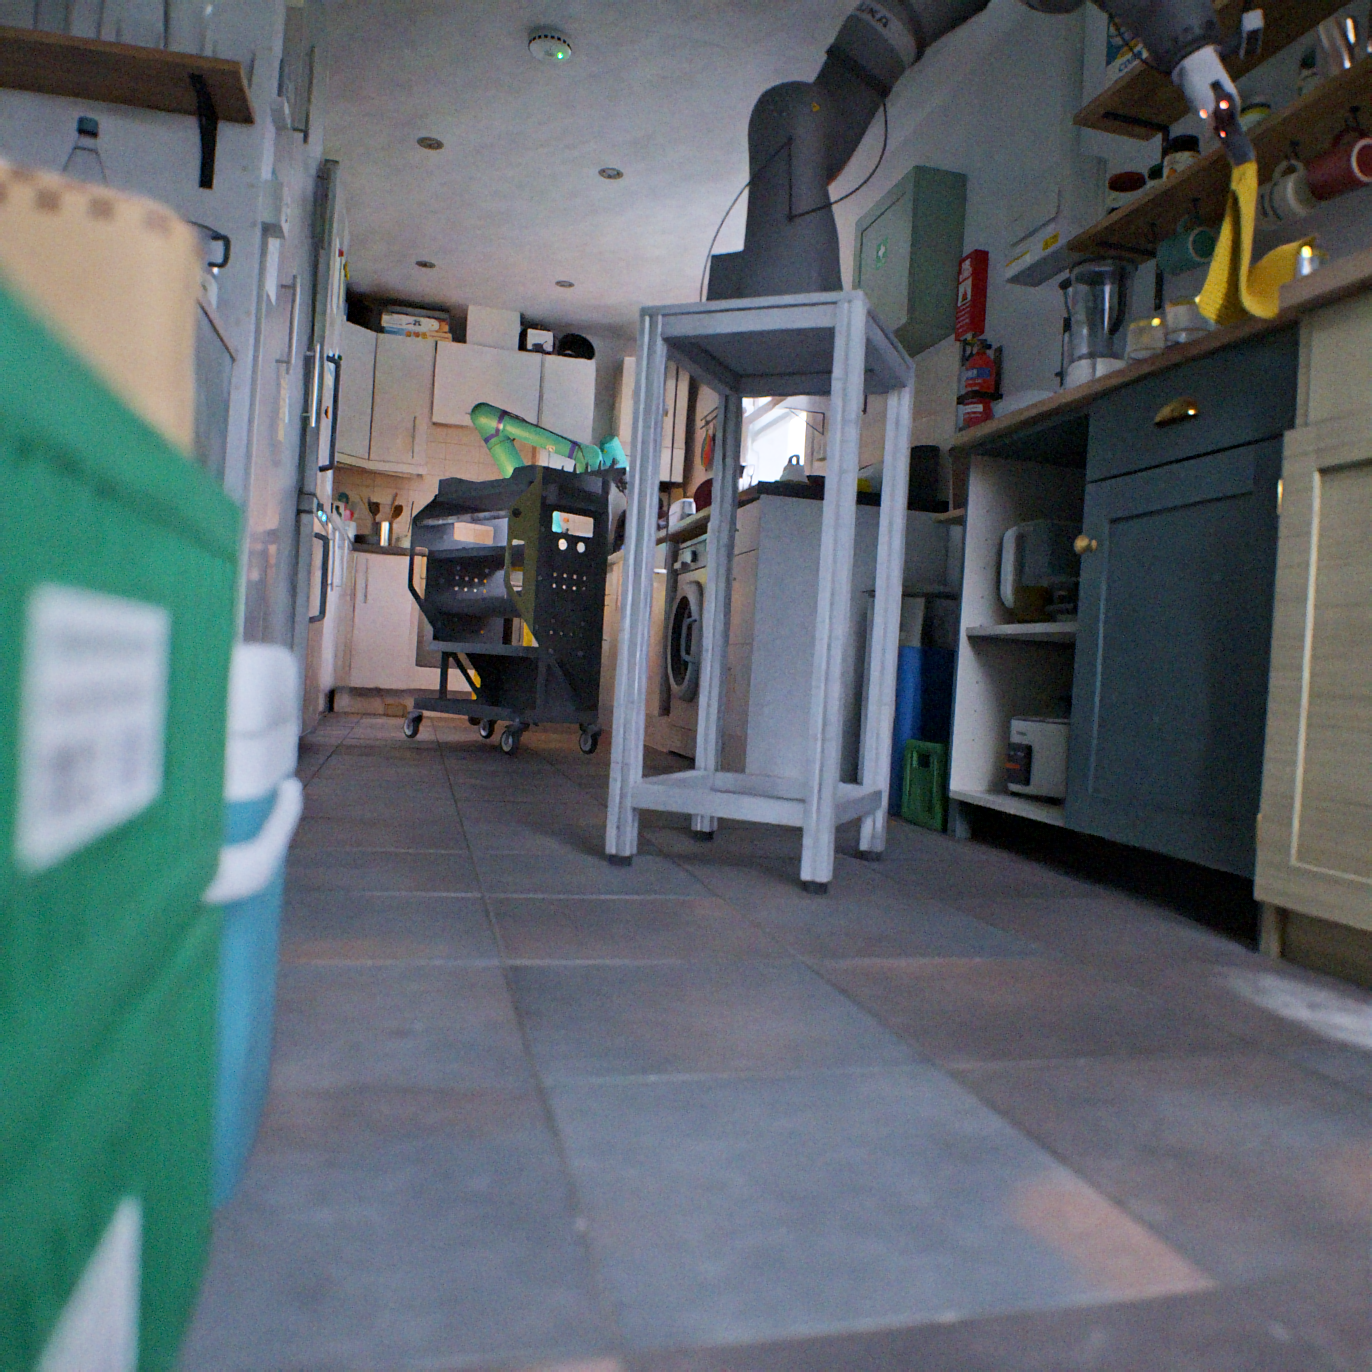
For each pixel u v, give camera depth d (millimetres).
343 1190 660
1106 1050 1016
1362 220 1905
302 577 3236
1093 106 2386
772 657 3254
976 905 1677
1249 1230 674
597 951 1270
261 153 2080
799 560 3268
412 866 1708
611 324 6491
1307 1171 766
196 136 2049
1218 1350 544
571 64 3662
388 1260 585
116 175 2016
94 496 293
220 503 468
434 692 6003
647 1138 766
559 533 3924
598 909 1492
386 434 6125
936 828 2529
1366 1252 650
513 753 3827
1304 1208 707
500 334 6326
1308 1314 579
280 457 2785
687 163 4350
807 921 1496
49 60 1858
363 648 5854
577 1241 620
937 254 3375
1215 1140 816
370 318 6068
